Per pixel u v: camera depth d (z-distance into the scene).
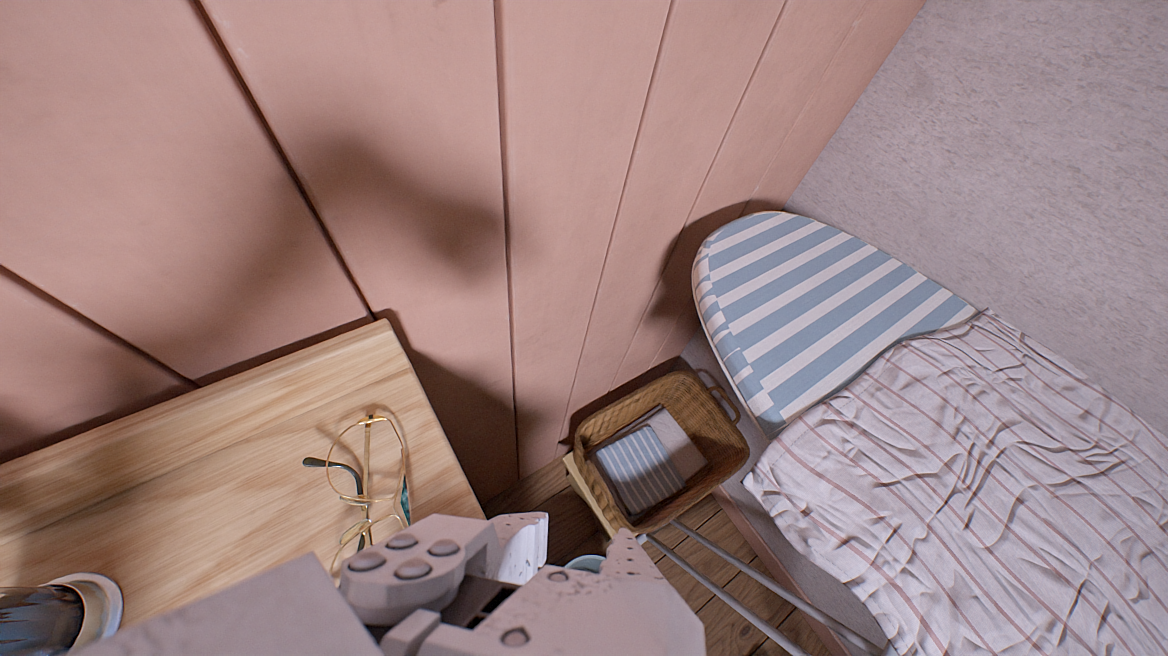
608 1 0.220
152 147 0.161
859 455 0.308
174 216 0.184
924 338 0.384
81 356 0.209
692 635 0.066
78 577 0.232
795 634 1.018
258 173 0.190
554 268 0.395
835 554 0.280
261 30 0.153
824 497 0.286
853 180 0.526
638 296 0.574
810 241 0.447
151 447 0.243
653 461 0.930
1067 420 0.355
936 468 0.312
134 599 0.232
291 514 0.266
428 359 0.396
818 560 0.290
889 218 0.509
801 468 0.297
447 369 0.431
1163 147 0.320
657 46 0.261
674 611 0.068
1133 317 0.371
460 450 0.655
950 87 0.412
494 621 0.061
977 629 0.252
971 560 0.276
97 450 0.223
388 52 0.182
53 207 0.158
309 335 0.285
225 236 0.203
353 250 0.252
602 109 0.276
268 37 0.156
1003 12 0.362
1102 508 0.311
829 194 0.559
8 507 0.218
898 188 0.488
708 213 0.492
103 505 0.255
